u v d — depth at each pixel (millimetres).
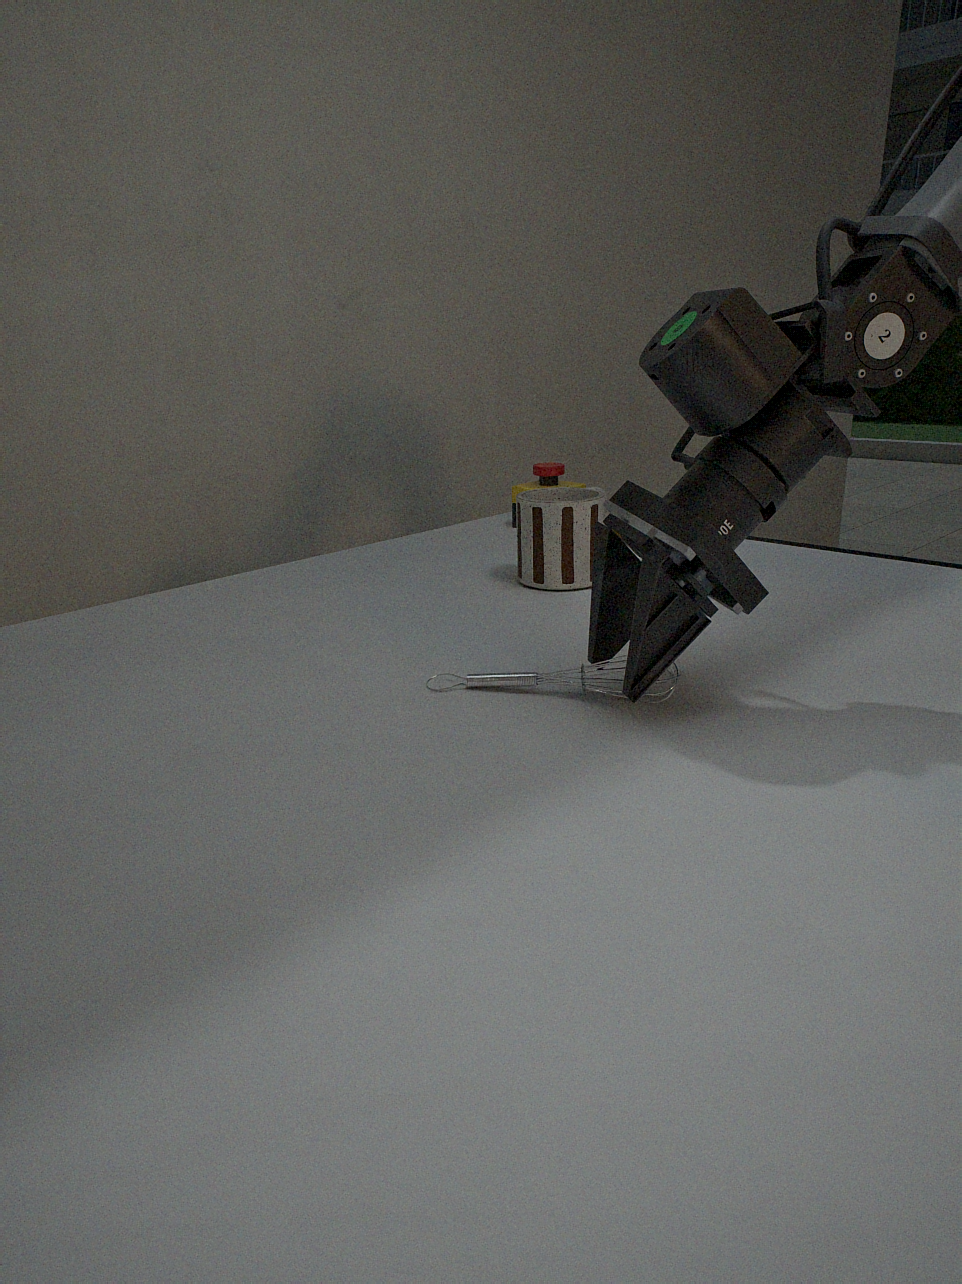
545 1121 285
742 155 1892
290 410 1254
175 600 868
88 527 1092
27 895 410
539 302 1558
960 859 417
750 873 410
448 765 520
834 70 2074
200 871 424
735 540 555
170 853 439
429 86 1308
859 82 2164
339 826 458
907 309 536
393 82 1265
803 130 2037
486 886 405
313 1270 244
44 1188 270
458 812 468
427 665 678
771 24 1866
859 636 714
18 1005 343
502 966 354
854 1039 315
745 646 699
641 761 518
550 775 505
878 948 360
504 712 590
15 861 438
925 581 859
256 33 1116
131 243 1061
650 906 388
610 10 1534
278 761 531
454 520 1522
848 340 534
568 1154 274
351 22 1202
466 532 1131
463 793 487
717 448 552
